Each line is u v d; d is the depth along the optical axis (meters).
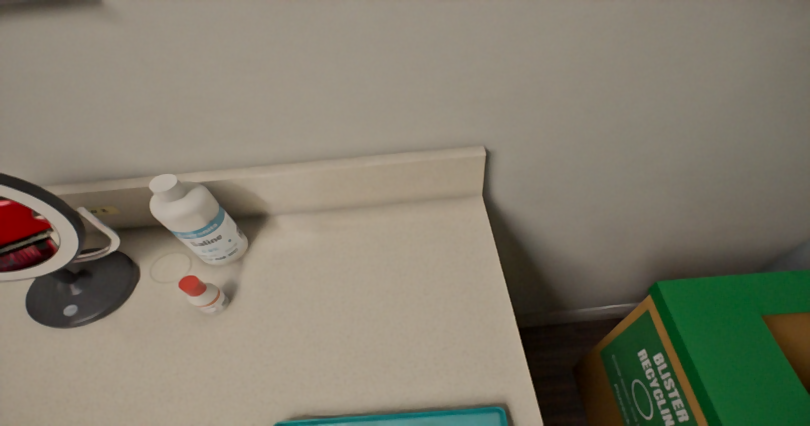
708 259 1.010
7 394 0.517
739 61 0.508
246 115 0.512
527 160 0.633
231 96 0.486
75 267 0.596
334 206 0.652
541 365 1.230
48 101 0.469
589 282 1.065
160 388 0.513
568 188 0.705
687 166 0.681
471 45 0.457
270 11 0.405
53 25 0.399
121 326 0.562
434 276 0.586
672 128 0.600
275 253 0.618
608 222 0.814
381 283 0.583
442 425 0.474
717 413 0.590
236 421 0.488
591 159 0.644
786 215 0.854
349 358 0.525
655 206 0.779
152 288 0.593
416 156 0.584
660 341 0.729
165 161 0.566
